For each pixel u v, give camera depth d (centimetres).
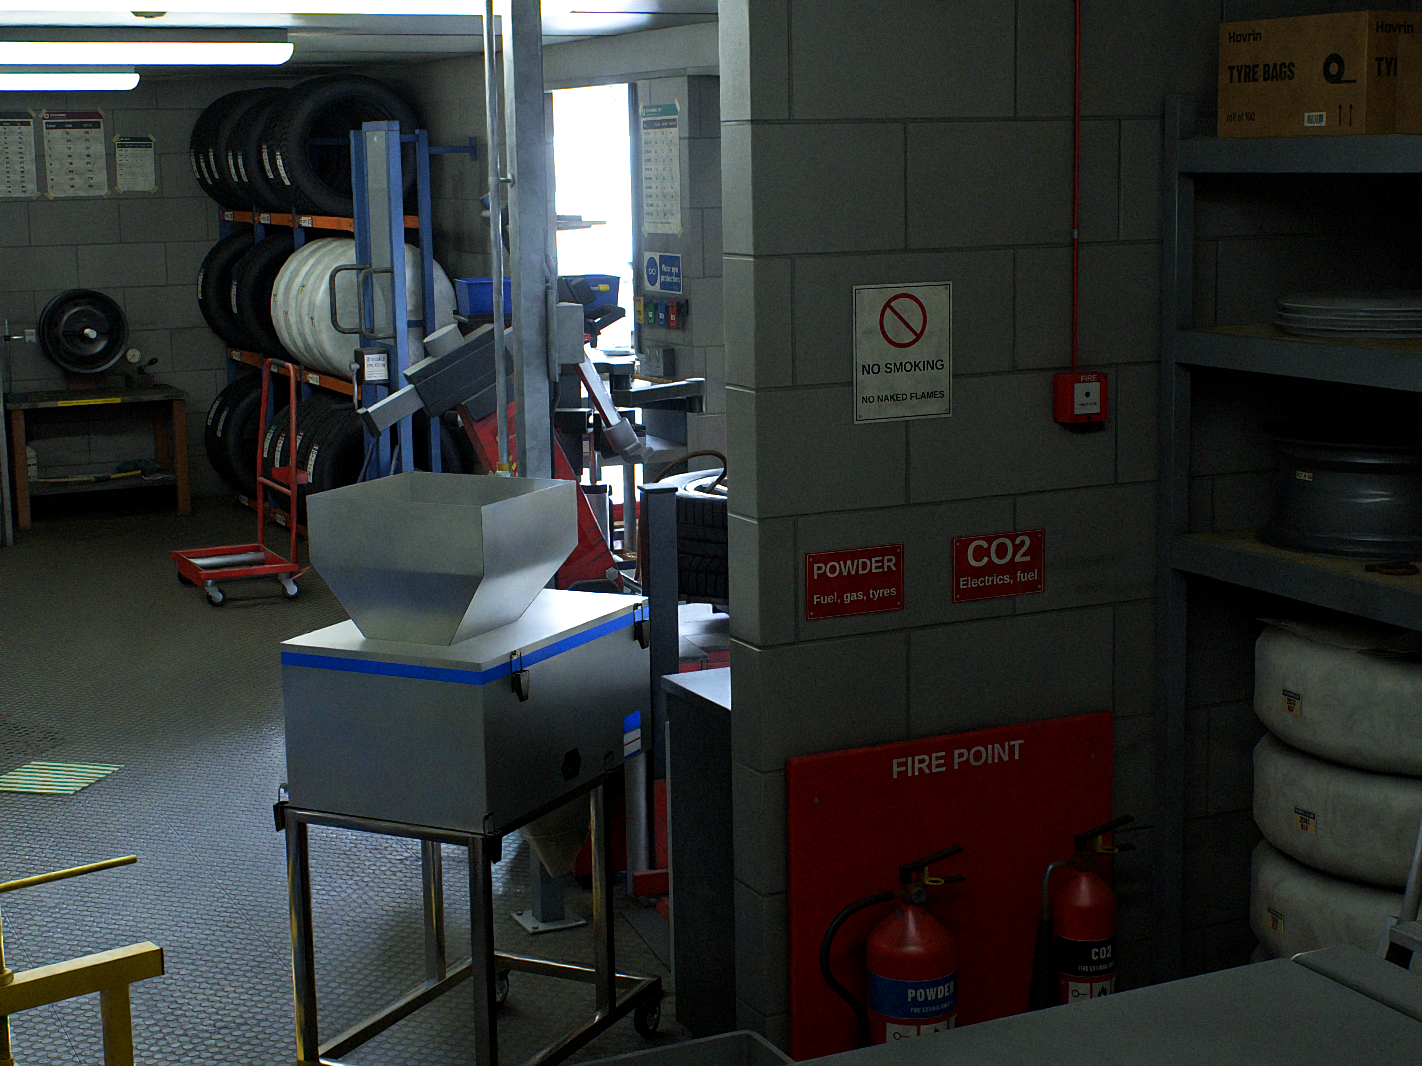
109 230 1131.6
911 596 396.1
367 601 393.7
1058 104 394.7
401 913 520.3
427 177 921.5
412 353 941.4
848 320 382.4
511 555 387.9
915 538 394.7
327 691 391.5
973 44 385.4
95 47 682.4
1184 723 415.1
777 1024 396.7
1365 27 360.8
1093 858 404.5
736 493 386.8
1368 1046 71.9
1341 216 426.1
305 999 402.7
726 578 537.7
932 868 403.4
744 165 372.8
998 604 404.4
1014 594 405.3
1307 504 387.9
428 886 439.4
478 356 530.0
